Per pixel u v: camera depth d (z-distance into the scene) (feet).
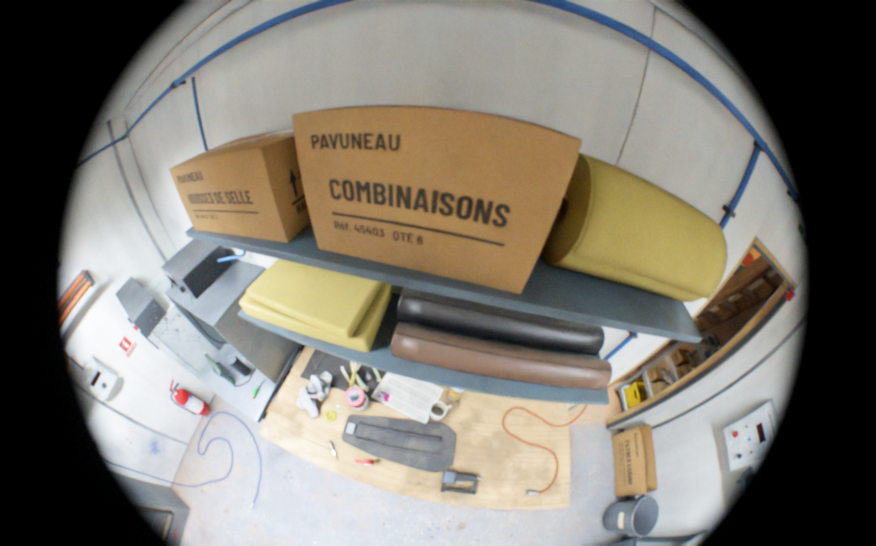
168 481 1.950
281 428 2.764
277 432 2.698
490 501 2.310
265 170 0.878
